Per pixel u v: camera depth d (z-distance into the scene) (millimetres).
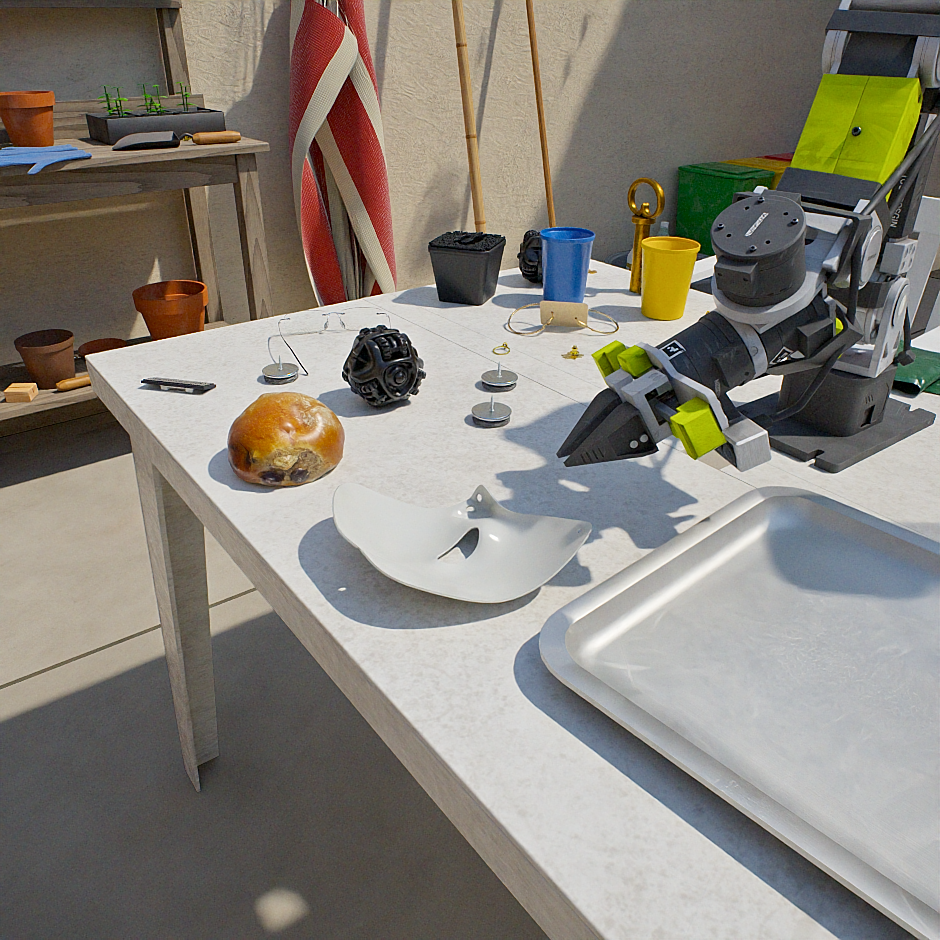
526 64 2897
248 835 1179
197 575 1128
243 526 618
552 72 2979
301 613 546
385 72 2589
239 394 839
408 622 519
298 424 667
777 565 570
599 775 413
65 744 1326
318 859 1146
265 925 1059
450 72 2728
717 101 3573
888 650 492
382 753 1316
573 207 3309
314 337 993
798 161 585
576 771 415
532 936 1049
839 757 419
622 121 3282
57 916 1066
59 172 1740
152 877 1118
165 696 1425
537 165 3110
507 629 514
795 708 450
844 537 594
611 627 505
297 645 1546
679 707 451
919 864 364
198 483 676
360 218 2478
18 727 1357
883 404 753
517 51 2853
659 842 379
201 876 1121
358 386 782
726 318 545
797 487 673
